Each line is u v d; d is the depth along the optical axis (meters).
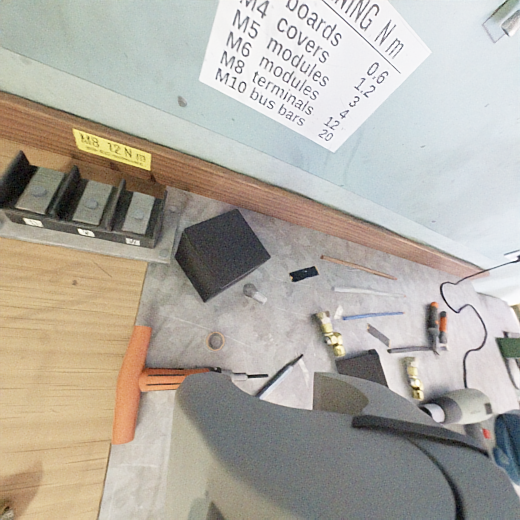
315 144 0.321
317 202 0.474
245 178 0.382
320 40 0.208
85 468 0.210
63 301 0.255
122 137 0.299
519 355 0.869
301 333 0.397
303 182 0.419
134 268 0.308
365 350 0.455
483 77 0.234
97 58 0.217
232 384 0.092
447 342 0.620
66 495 0.197
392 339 0.508
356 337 0.457
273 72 0.235
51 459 0.202
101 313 0.269
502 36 0.200
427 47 0.211
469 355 0.654
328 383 0.115
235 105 0.268
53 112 0.265
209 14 0.190
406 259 0.682
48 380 0.223
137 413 0.238
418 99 0.259
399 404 0.077
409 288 0.629
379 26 0.198
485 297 1.169
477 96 0.253
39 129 0.276
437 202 0.441
